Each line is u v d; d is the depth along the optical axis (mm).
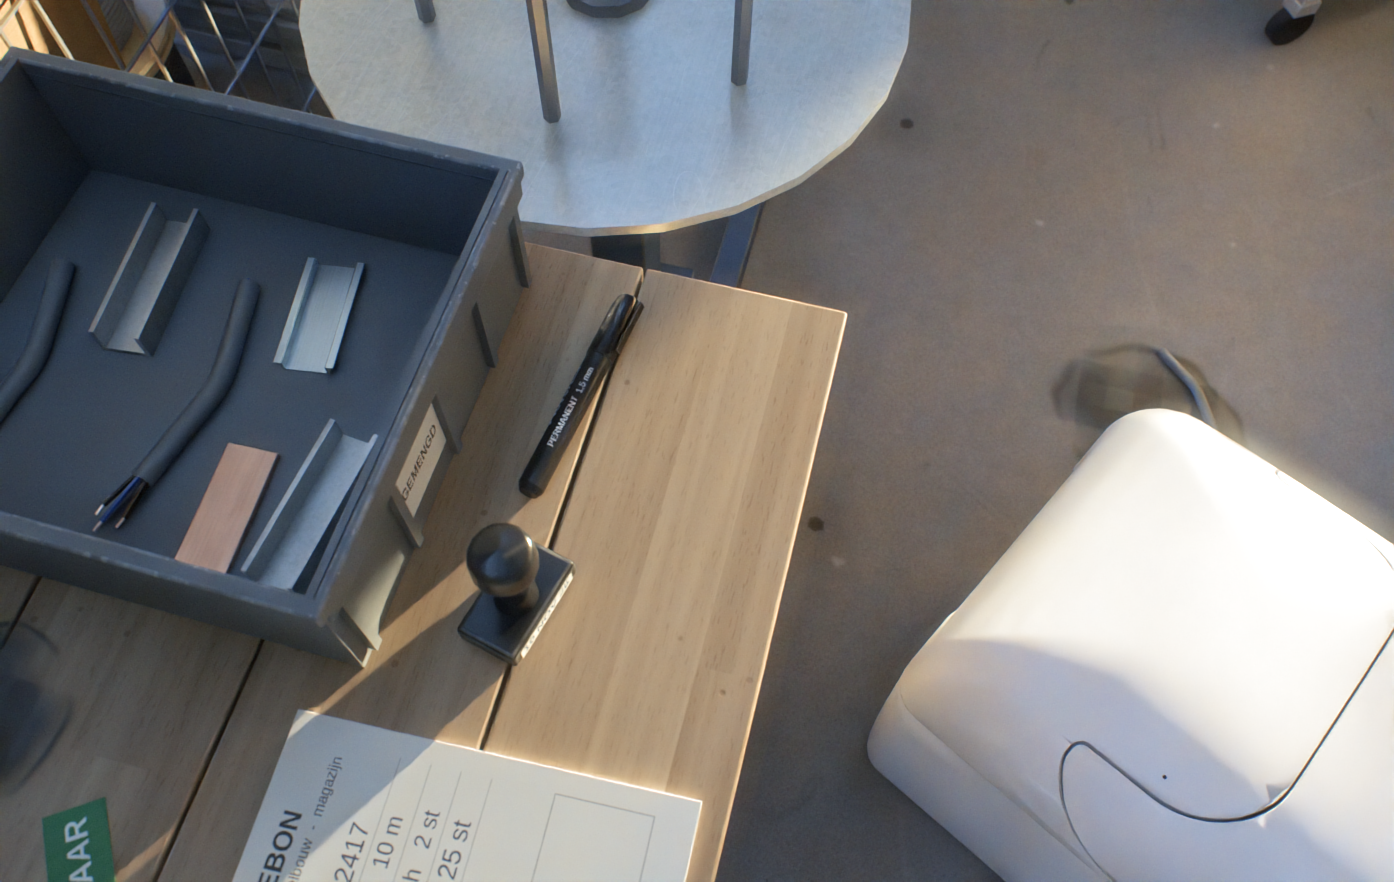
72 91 675
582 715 592
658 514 645
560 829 562
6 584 620
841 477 1520
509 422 670
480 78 901
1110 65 1870
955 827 1191
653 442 666
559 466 658
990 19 1915
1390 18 1929
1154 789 867
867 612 1434
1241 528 949
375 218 706
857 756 1352
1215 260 1693
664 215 842
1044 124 1810
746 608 620
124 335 684
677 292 714
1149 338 1628
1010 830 1028
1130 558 944
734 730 590
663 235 1699
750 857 1298
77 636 608
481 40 920
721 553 635
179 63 1717
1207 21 1920
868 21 936
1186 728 874
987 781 980
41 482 642
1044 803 918
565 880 551
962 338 1623
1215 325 1640
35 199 703
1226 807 852
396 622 614
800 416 675
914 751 1070
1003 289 1663
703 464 660
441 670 602
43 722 586
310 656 604
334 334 681
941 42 1889
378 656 605
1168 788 864
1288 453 1546
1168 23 1917
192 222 702
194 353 682
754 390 683
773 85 902
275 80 1829
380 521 573
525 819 564
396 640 609
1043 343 1621
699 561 632
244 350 683
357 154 653
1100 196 1745
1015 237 1707
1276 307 1655
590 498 649
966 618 972
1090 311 1648
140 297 696
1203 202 1742
